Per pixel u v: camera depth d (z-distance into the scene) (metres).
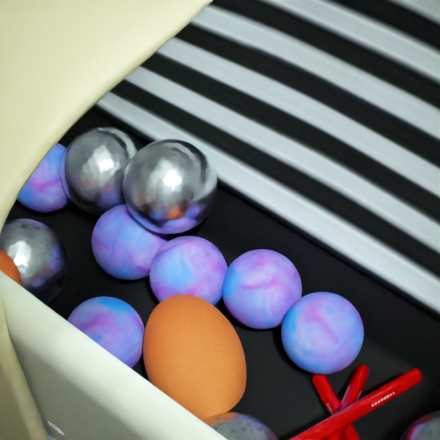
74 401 0.105
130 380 0.100
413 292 0.433
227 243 0.508
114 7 0.100
